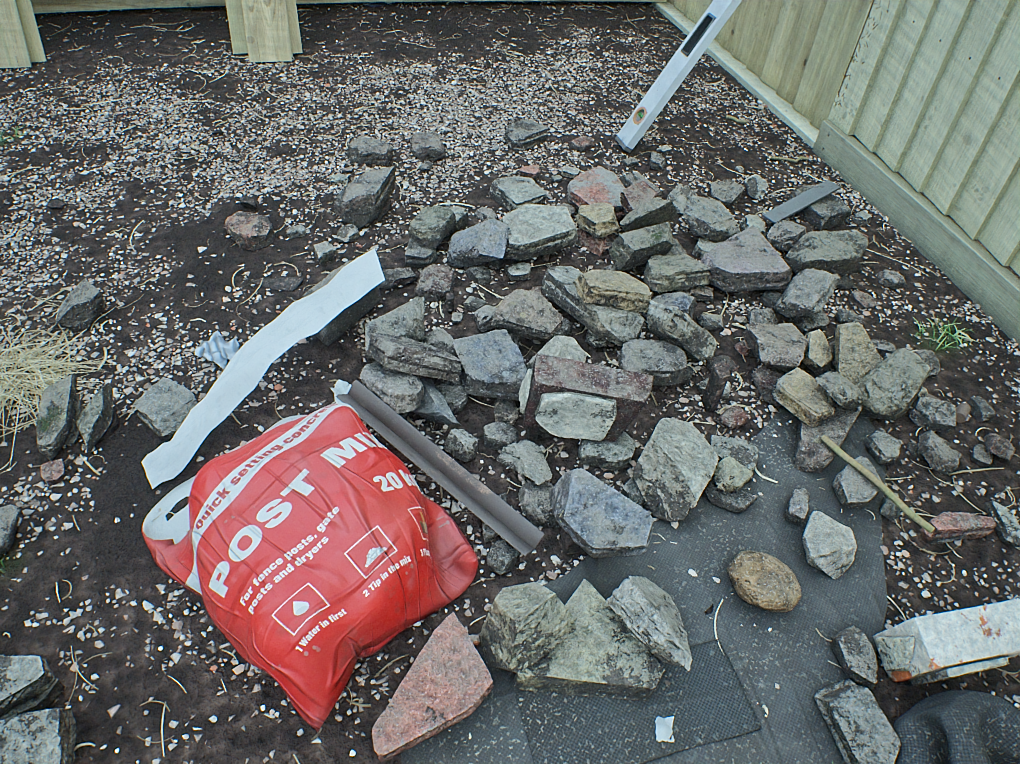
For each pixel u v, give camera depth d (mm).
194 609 925
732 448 1141
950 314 1509
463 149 1860
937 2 1568
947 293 1561
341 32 2391
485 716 851
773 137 2051
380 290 1418
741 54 2396
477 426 1186
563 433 1111
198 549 864
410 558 880
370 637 841
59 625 892
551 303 1401
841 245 1517
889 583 1025
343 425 964
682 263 1435
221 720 827
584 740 838
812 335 1320
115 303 1339
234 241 1499
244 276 1421
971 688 919
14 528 958
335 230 1559
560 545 1030
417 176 1746
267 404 1186
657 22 2700
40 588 924
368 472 915
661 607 883
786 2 2121
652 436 1071
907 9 1654
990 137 1489
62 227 1501
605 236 1550
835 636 931
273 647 781
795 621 969
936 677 857
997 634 860
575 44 2463
